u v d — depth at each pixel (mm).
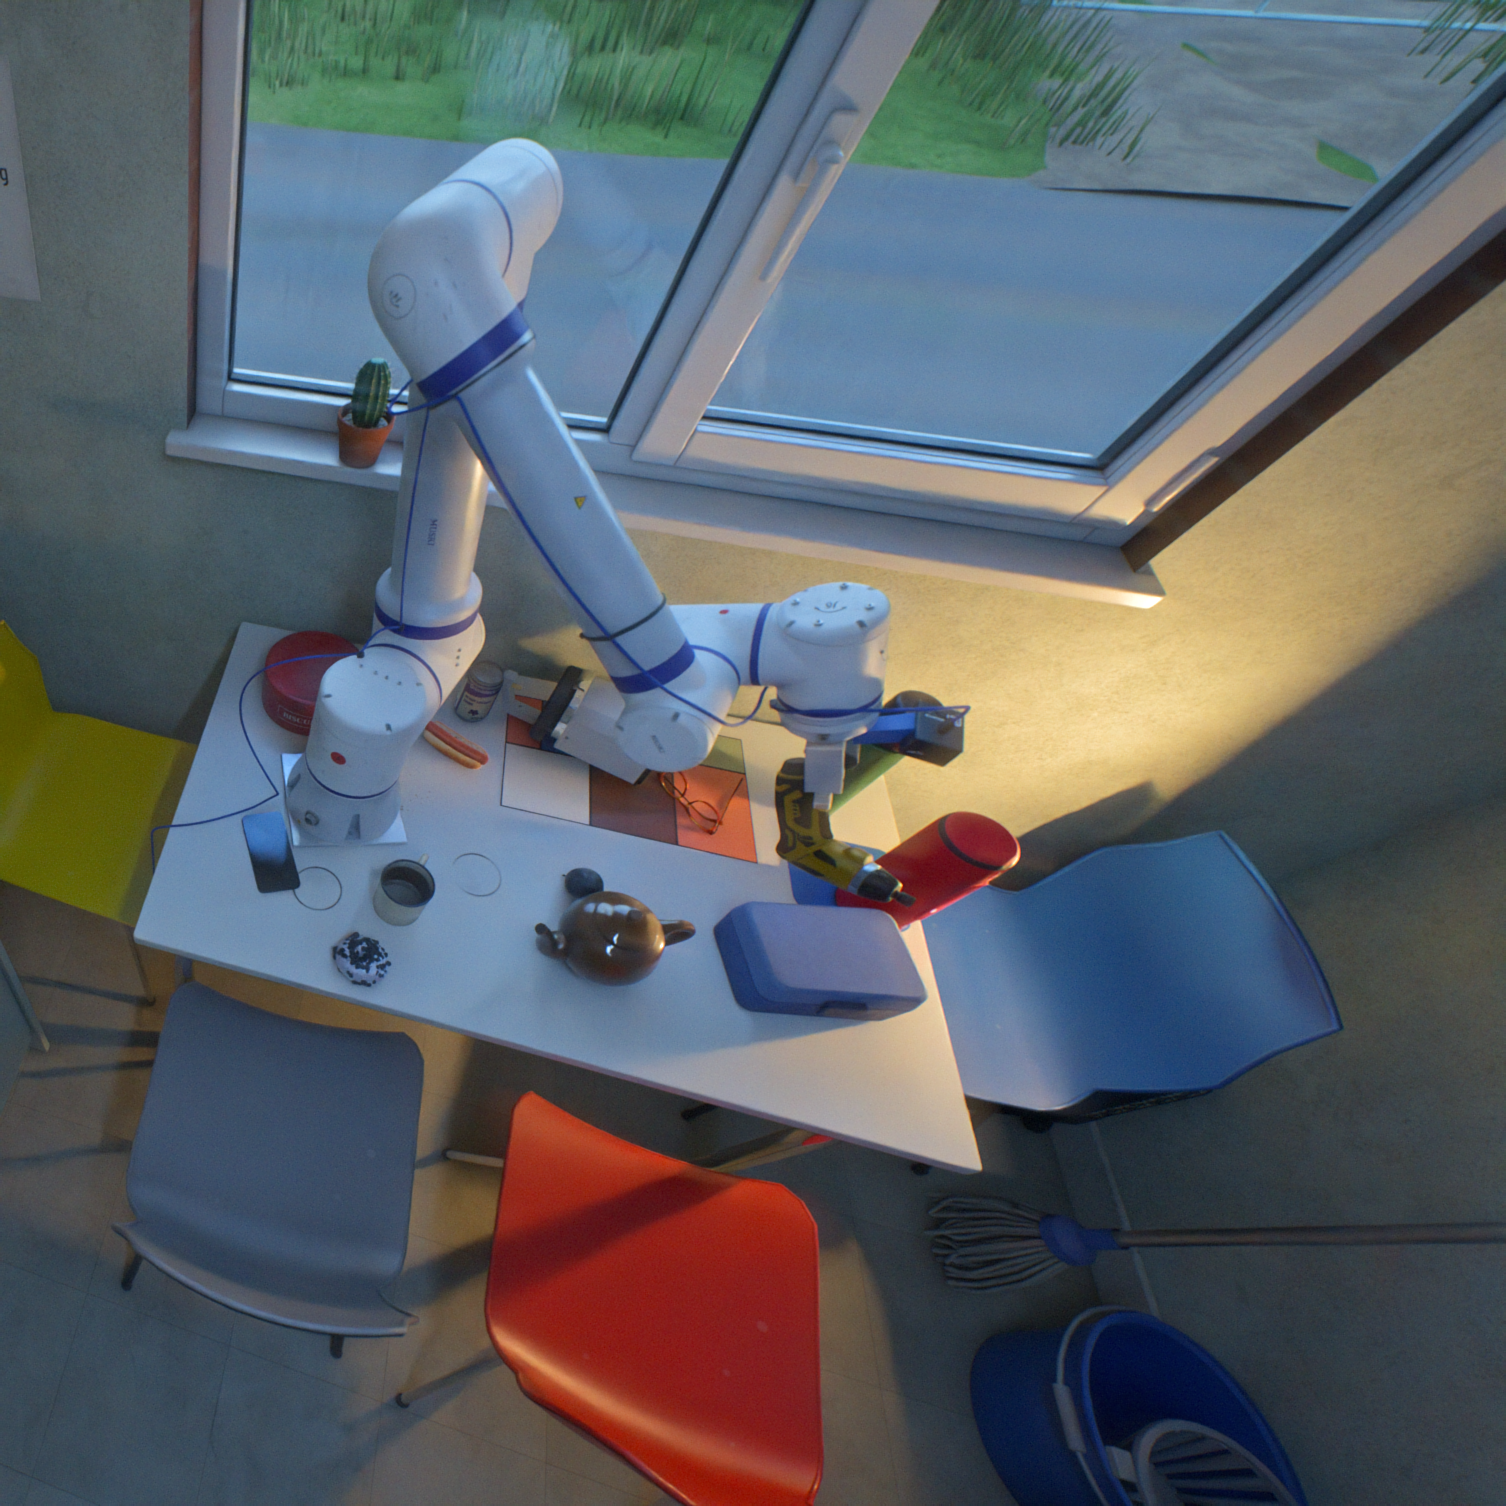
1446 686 1122
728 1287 1218
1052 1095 1345
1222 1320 1391
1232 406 974
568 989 1210
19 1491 1447
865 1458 1446
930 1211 1636
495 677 1421
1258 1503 1218
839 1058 1143
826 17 837
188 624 1759
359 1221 1277
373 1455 1464
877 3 806
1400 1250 1204
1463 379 874
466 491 1037
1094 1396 1477
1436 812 1271
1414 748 1202
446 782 1430
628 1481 1436
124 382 1343
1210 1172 1457
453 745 1440
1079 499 1099
